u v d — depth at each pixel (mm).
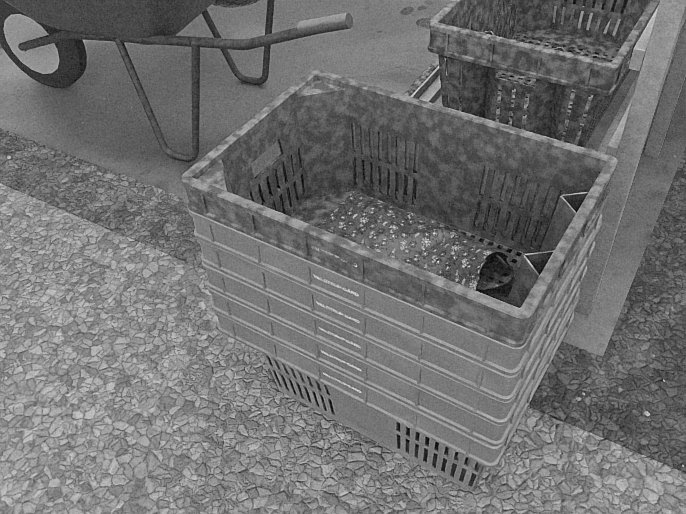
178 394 1524
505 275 1402
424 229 1369
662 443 1398
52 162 2139
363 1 2844
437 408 1163
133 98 2382
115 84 2451
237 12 2813
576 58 1364
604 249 1493
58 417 1493
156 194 2012
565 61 1378
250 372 1559
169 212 1953
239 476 1382
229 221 1148
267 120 1280
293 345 1288
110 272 1797
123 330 1658
